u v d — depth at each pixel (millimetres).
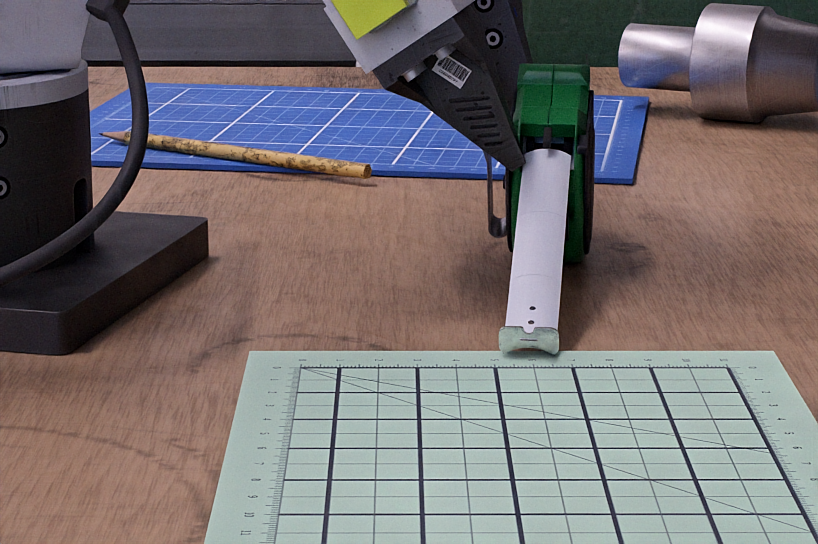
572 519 530
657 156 998
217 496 545
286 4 1904
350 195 913
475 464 569
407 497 545
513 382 641
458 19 707
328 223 861
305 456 575
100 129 1046
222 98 1135
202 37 1911
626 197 910
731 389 634
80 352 681
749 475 561
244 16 1906
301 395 628
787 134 1053
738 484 554
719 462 571
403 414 611
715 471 564
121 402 631
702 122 1085
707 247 822
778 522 528
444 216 873
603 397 627
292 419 606
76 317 682
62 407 626
